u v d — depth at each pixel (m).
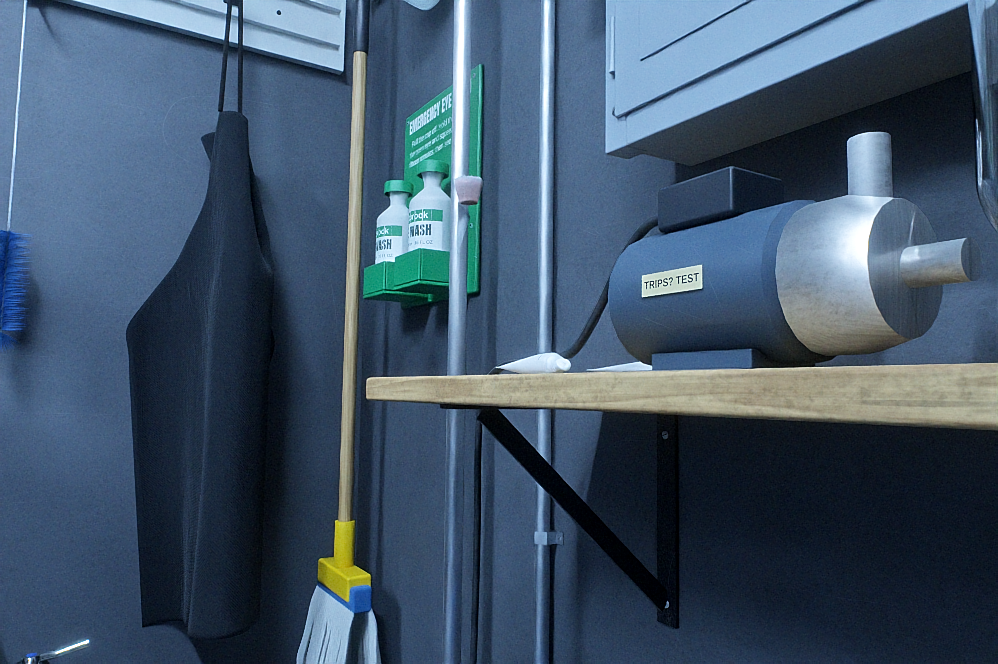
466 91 0.952
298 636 1.295
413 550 1.154
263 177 1.314
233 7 1.283
